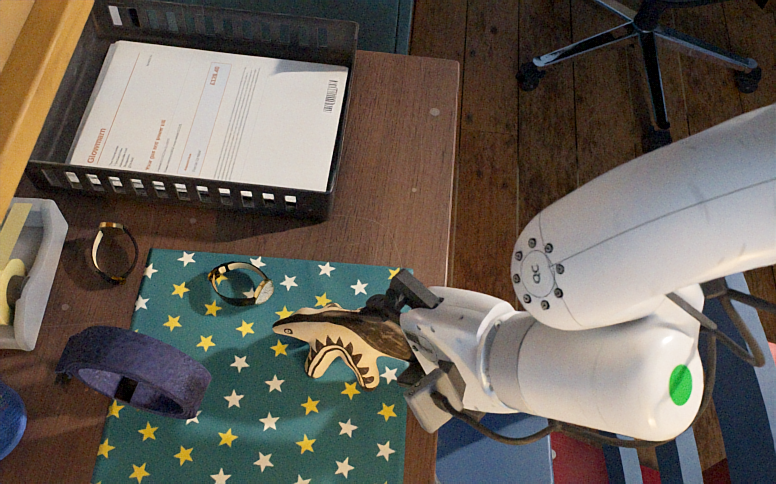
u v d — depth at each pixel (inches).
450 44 80.83
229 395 29.70
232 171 34.70
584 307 17.10
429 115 37.27
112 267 32.37
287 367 30.39
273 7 45.90
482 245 68.39
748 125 15.46
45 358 30.21
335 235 33.60
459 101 76.86
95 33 38.63
